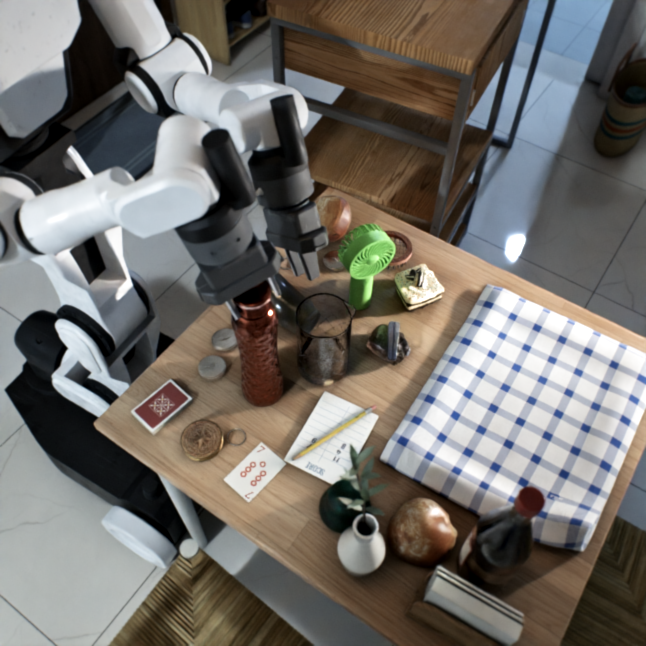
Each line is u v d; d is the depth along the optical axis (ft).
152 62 3.539
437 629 3.094
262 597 5.533
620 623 4.072
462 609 2.806
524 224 8.118
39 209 2.585
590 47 10.407
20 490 6.046
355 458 2.617
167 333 7.090
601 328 4.186
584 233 8.043
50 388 5.965
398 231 4.655
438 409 3.756
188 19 9.787
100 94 9.402
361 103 6.964
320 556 3.331
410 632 3.130
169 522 5.294
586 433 3.703
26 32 2.894
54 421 5.845
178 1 9.652
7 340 7.008
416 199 6.131
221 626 4.017
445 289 4.354
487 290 4.292
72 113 9.143
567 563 3.328
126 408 3.805
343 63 5.218
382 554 3.145
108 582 5.586
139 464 5.620
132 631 3.990
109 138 8.920
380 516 3.455
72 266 3.972
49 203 2.580
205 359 3.963
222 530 5.857
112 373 4.771
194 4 9.504
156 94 3.541
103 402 5.375
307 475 3.582
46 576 5.607
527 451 3.640
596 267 7.725
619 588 4.196
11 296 7.353
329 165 6.389
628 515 5.990
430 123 6.785
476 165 6.574
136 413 3.744
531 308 4.194
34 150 3.489
